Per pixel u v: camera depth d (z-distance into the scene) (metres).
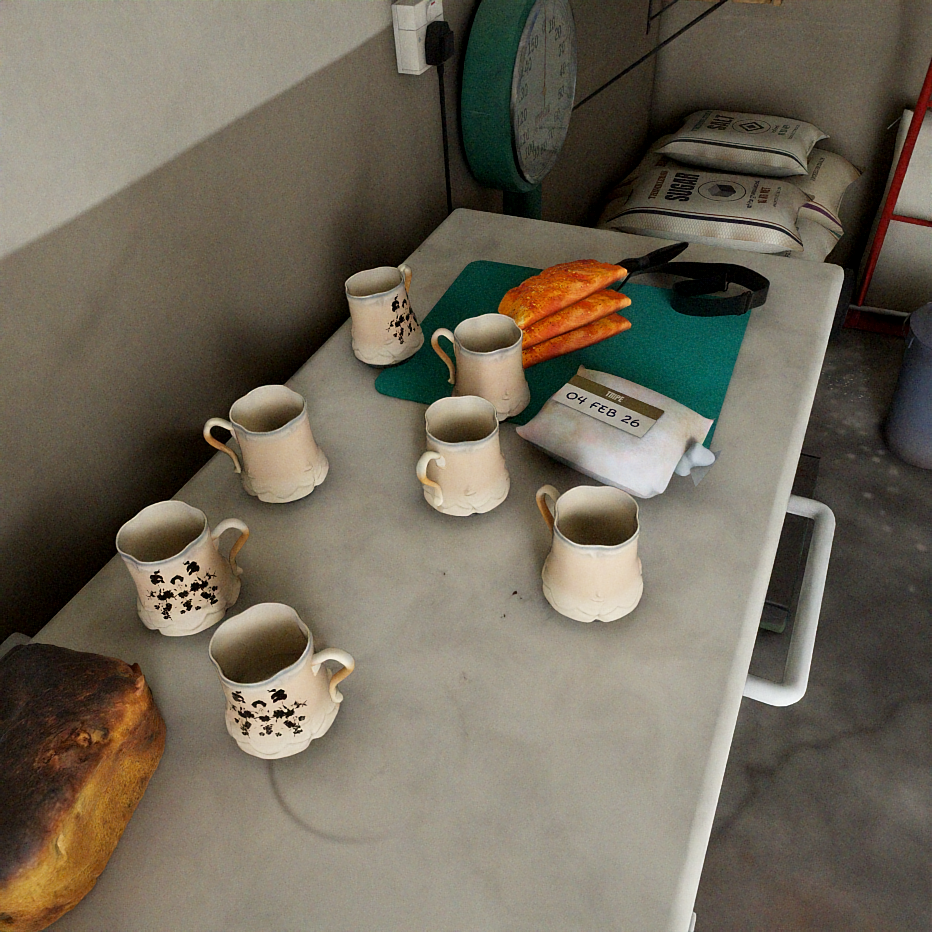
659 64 2.512
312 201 1.072
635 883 0.537
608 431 0.779
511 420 0.879
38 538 0.801
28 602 0.809
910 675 1.607
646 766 0.593
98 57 0.733
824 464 2.044
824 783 1.460
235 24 0.873
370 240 1.230
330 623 0.700
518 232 1.194
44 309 0.743
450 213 1.345
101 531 0.874
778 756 1.499
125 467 0.882
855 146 2.435
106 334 0.814
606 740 0.609
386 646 0.680
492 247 1.165
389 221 1.268
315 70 1.013
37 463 0.778
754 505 0.775
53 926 0.538
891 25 2.221
